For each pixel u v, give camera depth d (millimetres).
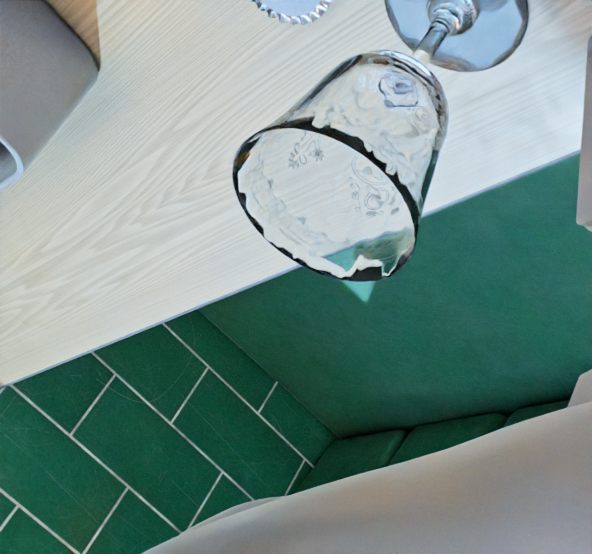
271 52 559
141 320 845
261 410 1418
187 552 89
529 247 991
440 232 1031
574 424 65
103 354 1293
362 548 70
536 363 1121
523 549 61
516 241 992
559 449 64
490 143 532
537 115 506
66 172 739
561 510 60
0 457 1183
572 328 1052
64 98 606
